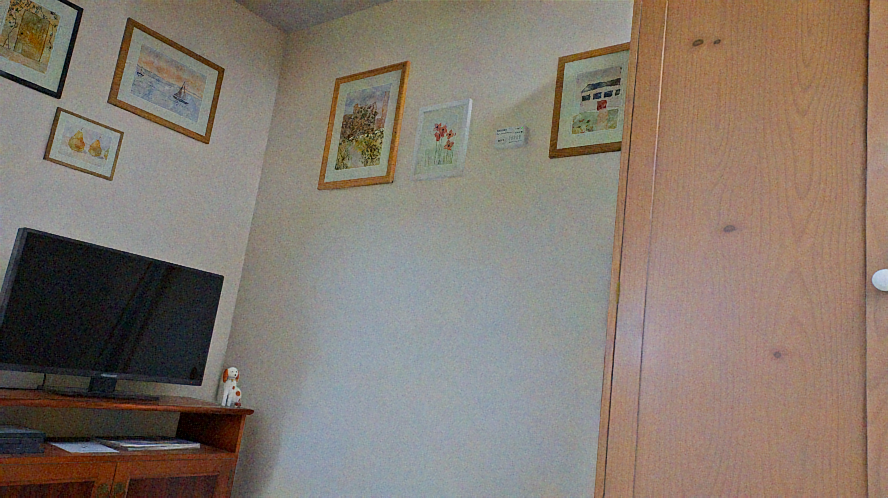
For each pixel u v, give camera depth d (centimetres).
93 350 220.0
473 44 248.4
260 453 264.2
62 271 212.6
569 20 224.5
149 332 235.5
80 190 244.8
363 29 289.9
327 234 271.9
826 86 132.1
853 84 129.3
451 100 248.3
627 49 206.4
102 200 251.1
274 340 275.7
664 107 151.4
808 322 124.0
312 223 279.3
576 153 208.4
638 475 135.5
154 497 218.8
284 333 273.1
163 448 230.5
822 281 124.2
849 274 122.0
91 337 219.5
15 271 202.1
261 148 310.6
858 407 116.5
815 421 119.7
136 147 262.0
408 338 233.1
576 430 188.4
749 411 126.2
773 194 133.0
